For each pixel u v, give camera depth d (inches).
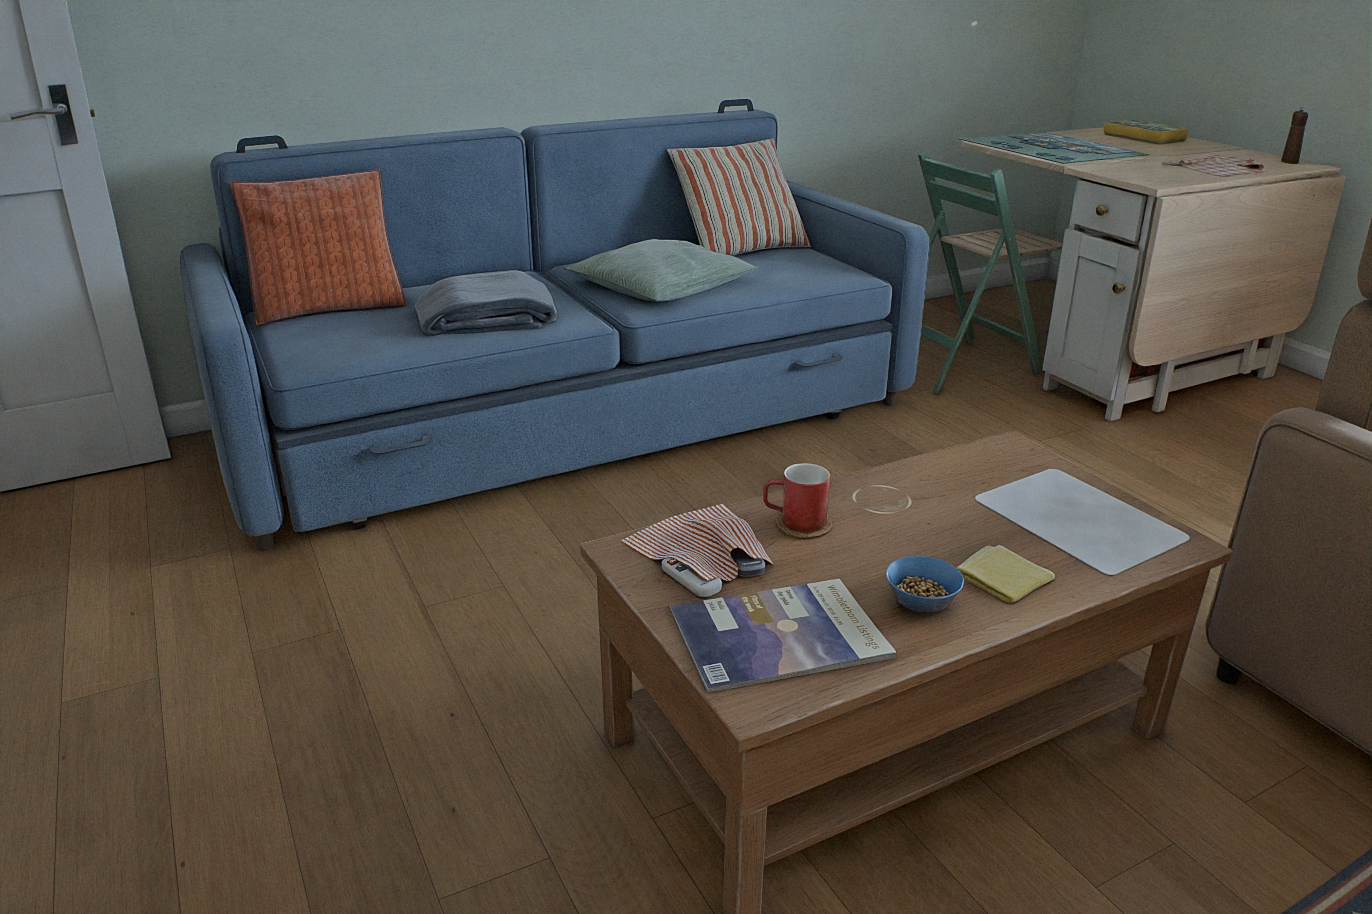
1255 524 73.57
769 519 71.63
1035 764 72.89
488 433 102.52
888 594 63.32
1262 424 125.77
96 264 104.41
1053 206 176.38
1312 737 74.86
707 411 114.21
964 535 69.67
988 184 124.02
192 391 121.71
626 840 66.75
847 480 76.86
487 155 117.66
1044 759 73.34
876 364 123.35
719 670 56.23
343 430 95.51
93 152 100.11
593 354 104.34
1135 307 119.74
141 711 77.55
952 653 57.97
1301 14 131.19
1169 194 112.81
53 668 82.05
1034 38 159.49
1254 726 76.11
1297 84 133.96
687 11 131.35
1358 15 124.58
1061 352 130.31
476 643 85.84
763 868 58.64
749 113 132.63
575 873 64.27
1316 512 68.67
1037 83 163.51
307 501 96.47
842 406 123.55
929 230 165.44
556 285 119.34
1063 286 127.63
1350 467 66.32
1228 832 66.74
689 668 56.81
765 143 132.11
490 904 62.05
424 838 66.73
